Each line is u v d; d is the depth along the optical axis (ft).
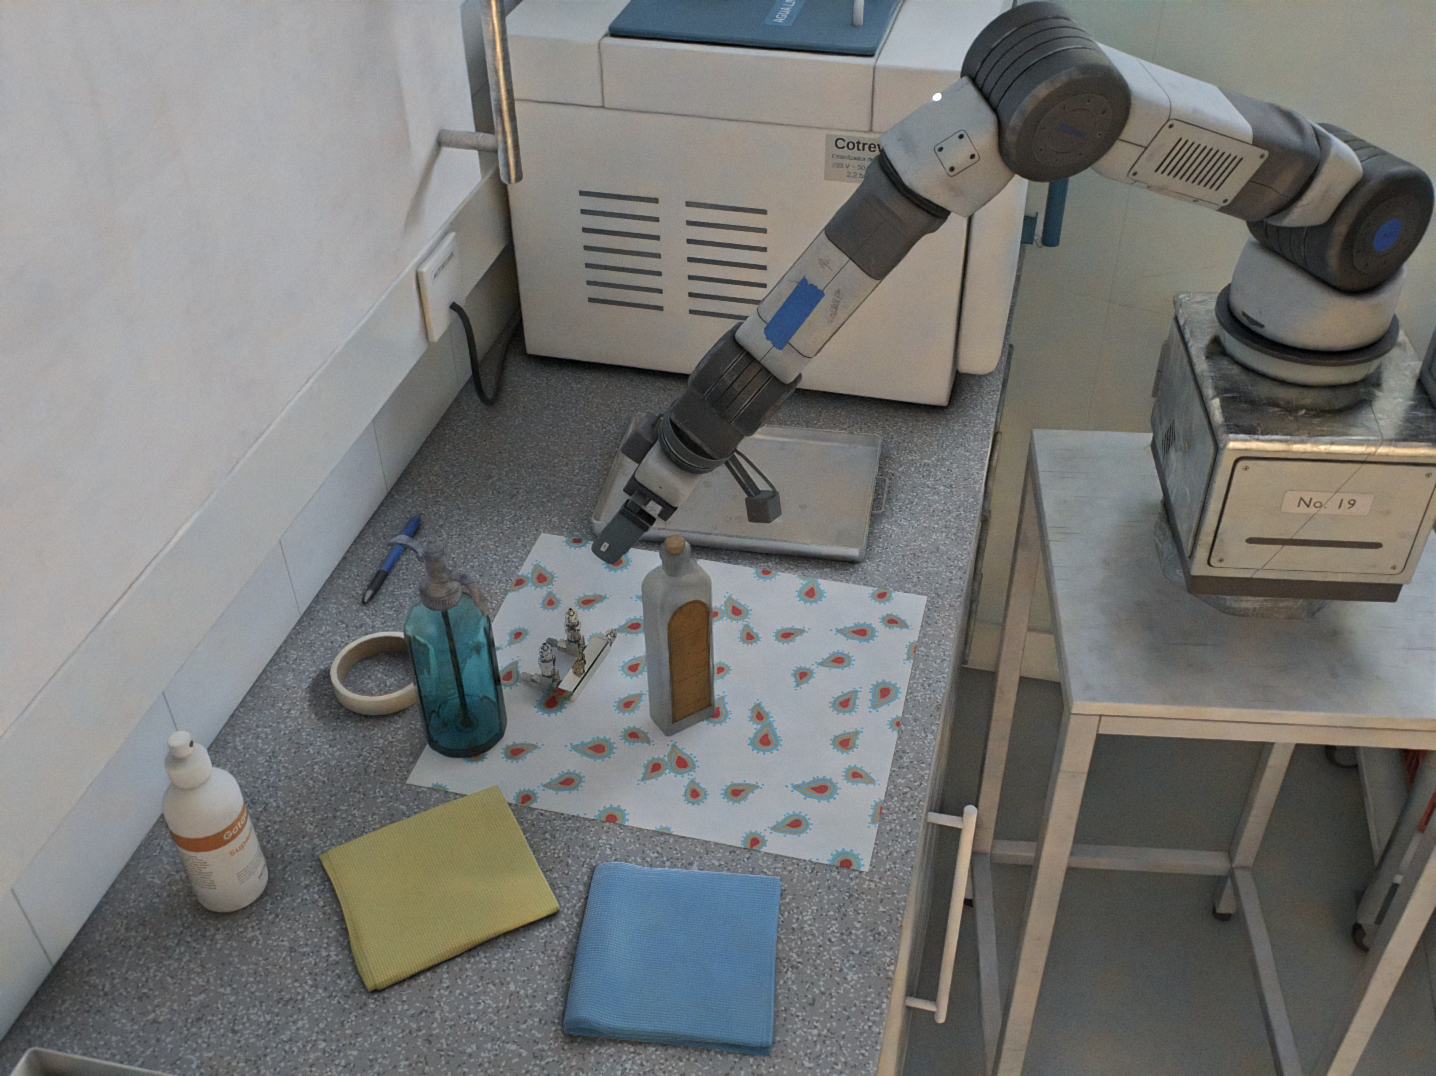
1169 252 6.643
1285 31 5.922
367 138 2.250
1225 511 4.209
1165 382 4.755
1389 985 5.113
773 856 3.761
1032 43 3.327
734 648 4.369
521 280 5.388
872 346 5.199
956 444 5.188
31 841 3.137
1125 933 7.079
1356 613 4.626
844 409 5.369
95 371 1.682
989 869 6.843
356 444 4.701
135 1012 3.421
